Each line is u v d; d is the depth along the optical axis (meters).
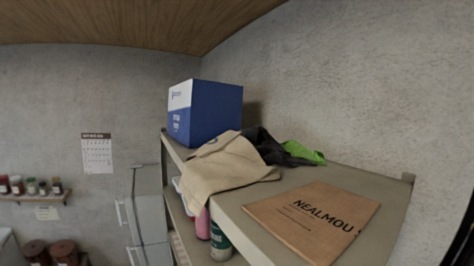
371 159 0.371
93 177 1.078
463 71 0.174
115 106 1.141
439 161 0.228
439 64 0.218
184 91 0.547
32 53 0.656
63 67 0.844
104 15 0.621
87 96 0.999
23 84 0.652
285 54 0.629
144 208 0.819
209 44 1.168
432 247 0.204
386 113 0.338
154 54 1.255
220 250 0.402
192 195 0.254
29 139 0.729
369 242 0.129
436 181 0.229
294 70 0.595
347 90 0.429
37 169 0.778
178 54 1.370
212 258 0.417
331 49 0.461
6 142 0.590
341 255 0.119
